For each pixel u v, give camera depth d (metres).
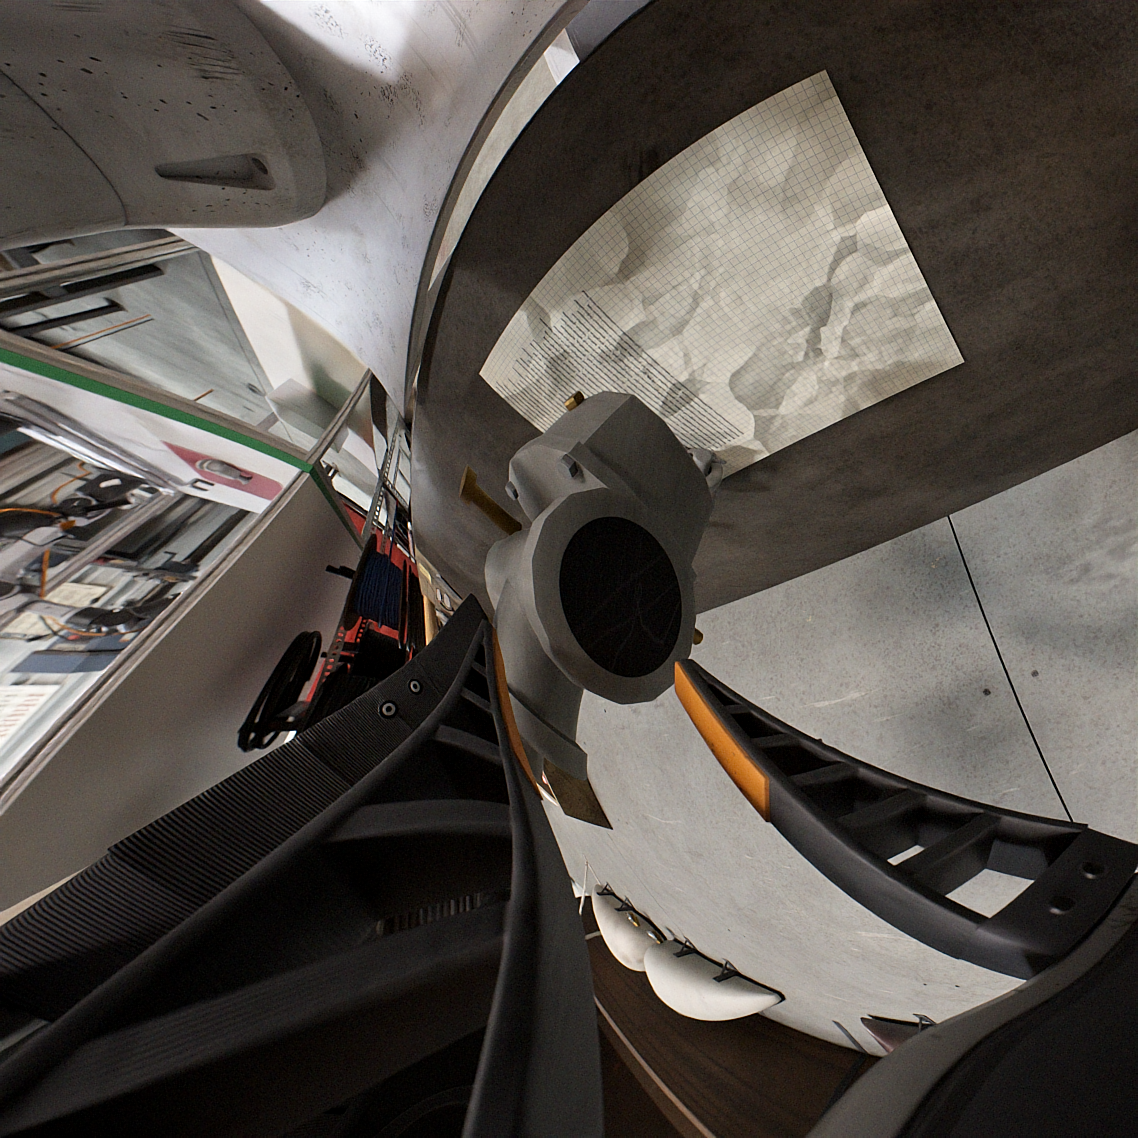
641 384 0.237
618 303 0.191
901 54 0.167
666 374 0.242
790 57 0.147
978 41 0.174
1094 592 0.469
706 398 0.272
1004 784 0.362
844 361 0.302
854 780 0.059
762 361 0.272
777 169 0.186
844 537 0.505
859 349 0.300
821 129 0.180
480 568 0.234
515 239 0.119
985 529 0.540
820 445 0.363
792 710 0.441
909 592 0.512
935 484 0.485
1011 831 0.052
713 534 0.399
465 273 0.093
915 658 0.462
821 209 0.213
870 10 0.143
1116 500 0.526
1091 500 0.533
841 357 0.299
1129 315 0.386
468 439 0.157
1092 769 0.356
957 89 0.192
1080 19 0.177
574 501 0.072
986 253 0.282
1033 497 0.552
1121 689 0.401
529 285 0.145
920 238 0.255
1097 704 0.397
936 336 0.319
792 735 0.064
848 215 0.223
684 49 0.116
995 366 0.373
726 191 0.181
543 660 0.053
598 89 0.101
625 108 0.120
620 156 0.137
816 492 0.413
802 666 0.475
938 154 0.217
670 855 0.244
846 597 0.522
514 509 0.235
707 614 0.538
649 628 0.083
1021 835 0.052
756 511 0.398
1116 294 0.359
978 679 0.437
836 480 0.410
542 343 0.173
